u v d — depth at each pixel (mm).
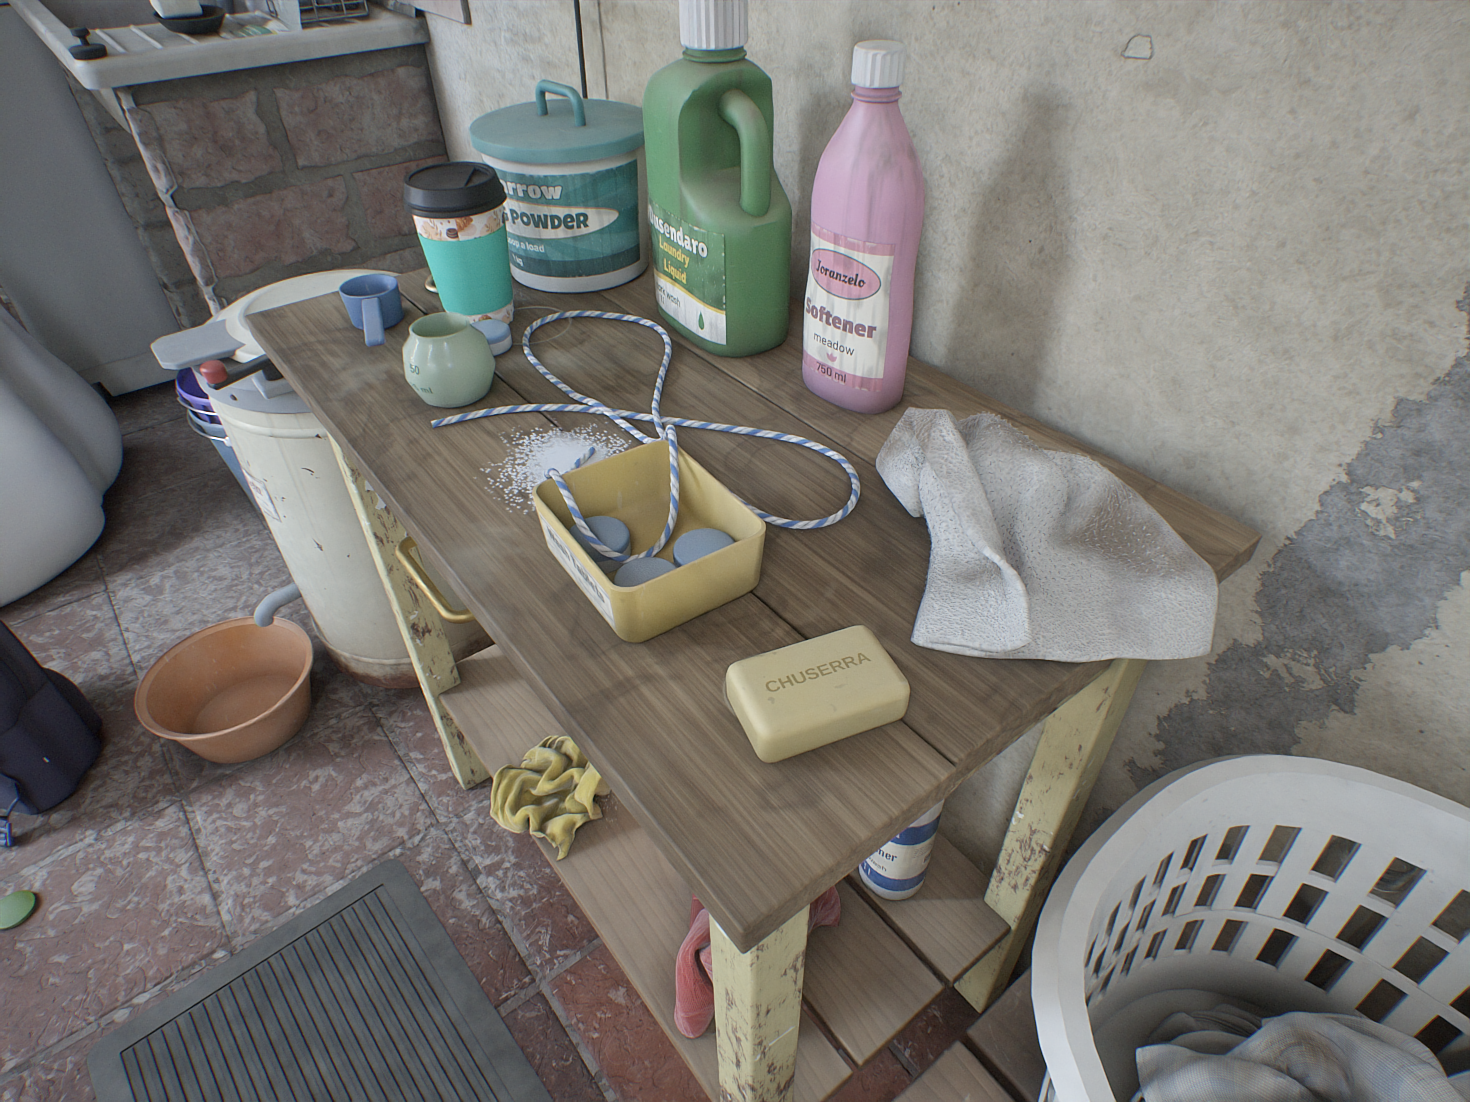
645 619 505
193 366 1112
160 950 1150
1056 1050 416
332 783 1344
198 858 1251
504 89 1237
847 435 691
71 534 1672
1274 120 507
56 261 1978
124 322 2119
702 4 649
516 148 791
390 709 1453
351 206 1443
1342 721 626
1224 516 608
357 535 1221
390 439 694
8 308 2647
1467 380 485
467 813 1304
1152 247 594
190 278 2086
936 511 571
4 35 1743
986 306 725
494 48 1211
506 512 620
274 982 1112
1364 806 527
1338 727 630
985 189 679
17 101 1804
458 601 1367
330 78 1332
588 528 545
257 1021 1077
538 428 704
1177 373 617
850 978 897
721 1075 695
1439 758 582
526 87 1185
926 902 958
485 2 1178
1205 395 607
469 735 1137
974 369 763
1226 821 544
